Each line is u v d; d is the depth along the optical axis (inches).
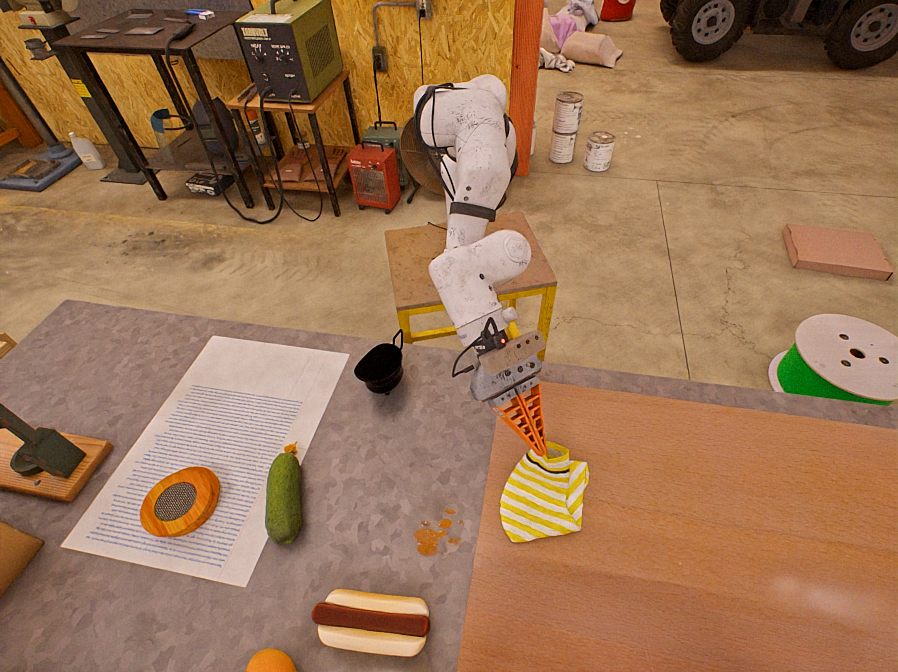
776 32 152.71
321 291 90.66
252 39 83.03
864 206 104.63
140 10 98.62
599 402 32.23
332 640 21.96
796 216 102.80
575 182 114.62
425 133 29.37
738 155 121.24
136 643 23.49
